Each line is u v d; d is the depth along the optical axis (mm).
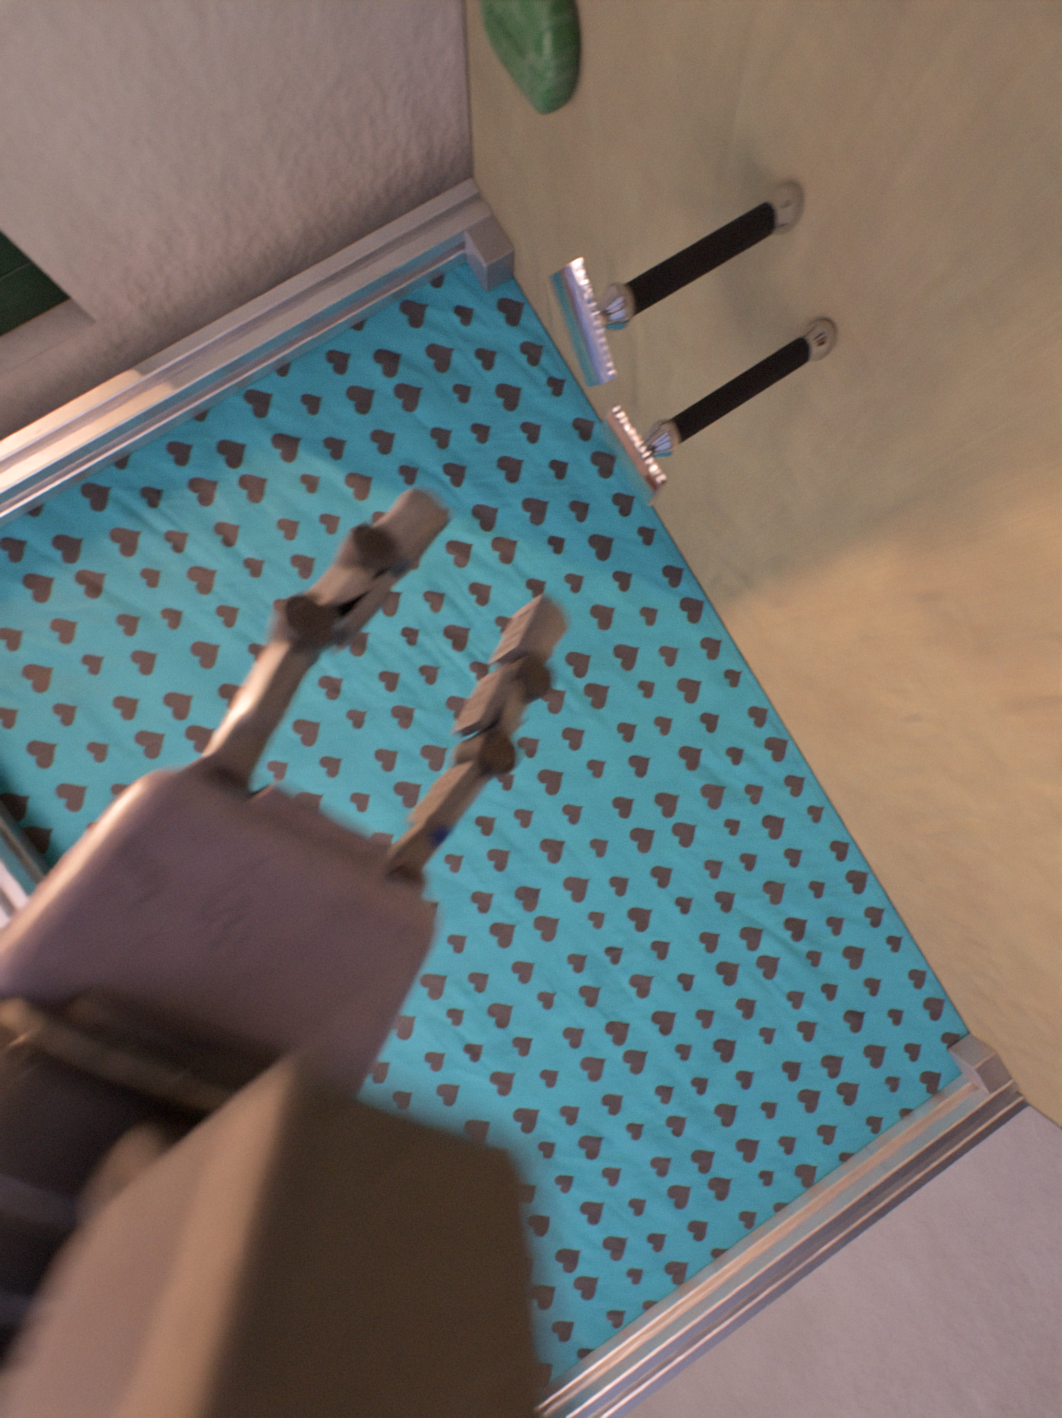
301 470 553
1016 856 396
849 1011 630
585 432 581
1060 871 366
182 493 543
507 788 583
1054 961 427
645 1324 602
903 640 372
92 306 508
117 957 78
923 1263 744
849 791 564
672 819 602
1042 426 229
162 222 480
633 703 594
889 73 207
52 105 379
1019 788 356
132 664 542
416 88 501
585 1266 606
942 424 265
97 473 534
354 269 524
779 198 260
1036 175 188
